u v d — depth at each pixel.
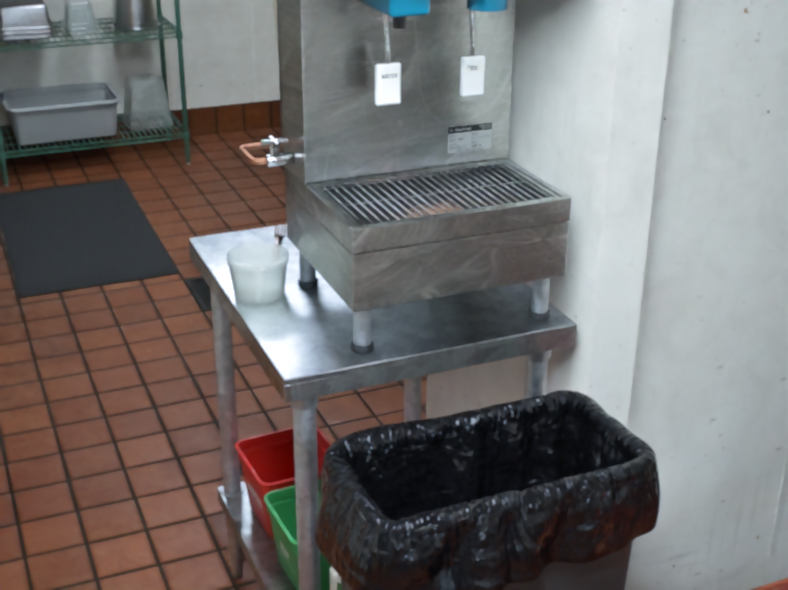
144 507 3.035
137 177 5.453
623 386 2.155
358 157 2.053
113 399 3.548
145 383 3.645
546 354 2.109
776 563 2.656
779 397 2.431
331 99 1.988
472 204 2.065
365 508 1.743
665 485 2.399
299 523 2.059
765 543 2.610
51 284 4.312
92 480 3.146
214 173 5.515
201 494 3.092
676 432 2.348
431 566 1.735
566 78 2.015
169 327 4.005
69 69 5.684
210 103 6.040
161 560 2.833
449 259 1.934
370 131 2.042
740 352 2.330
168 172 5.523
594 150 1.967
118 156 5.741
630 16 1.838
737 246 2.210
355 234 1.843
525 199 1.981
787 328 2.357
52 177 5.447
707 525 2.504
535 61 2.107
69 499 3.064
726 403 2.373
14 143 5.712
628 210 1.993
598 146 1.954
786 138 2.151
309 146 2.007
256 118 6.166
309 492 2.025
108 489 3.108
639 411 2.282
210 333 3.967
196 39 5.876
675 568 2.519
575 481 1.808
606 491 1.826
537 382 2.135
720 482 2.464
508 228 1.957
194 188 5.318
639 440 1.914
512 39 2.082
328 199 1.971
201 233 4.809
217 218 4.969
